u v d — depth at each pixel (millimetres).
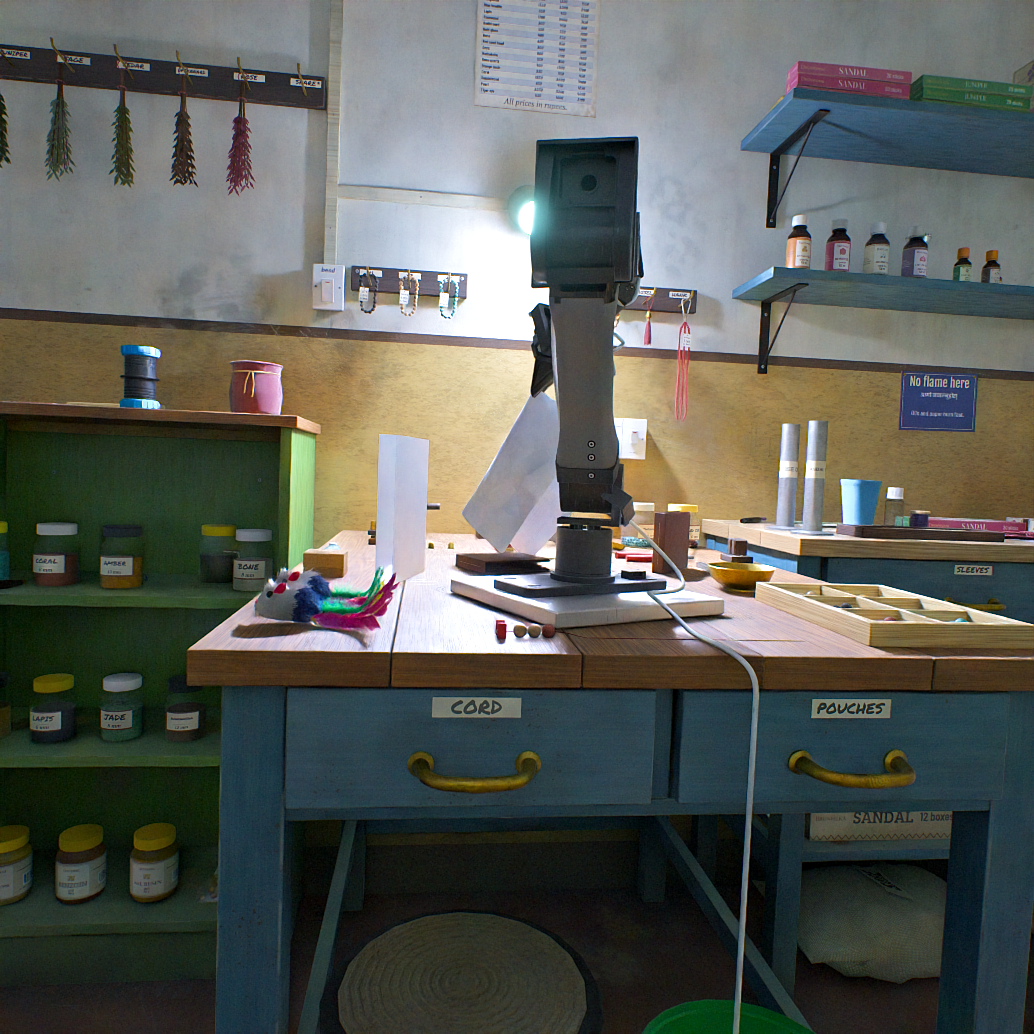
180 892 1423
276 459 1564
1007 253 1740
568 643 629
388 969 812
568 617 683
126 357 1296
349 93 1547
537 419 1064
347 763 584
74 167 1494
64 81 1466
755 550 1440
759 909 1657
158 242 1521
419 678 580
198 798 1588
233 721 585
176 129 1443
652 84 1619
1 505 1492
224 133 1523
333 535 1597
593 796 609
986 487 1769
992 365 1752
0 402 1236
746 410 1688
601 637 657
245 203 1536
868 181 1690
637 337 1649
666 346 1658
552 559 1224
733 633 697
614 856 1716
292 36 1527
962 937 698
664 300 1633
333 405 1581
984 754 648
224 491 1556
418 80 1562
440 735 591
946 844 1360
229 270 1540
